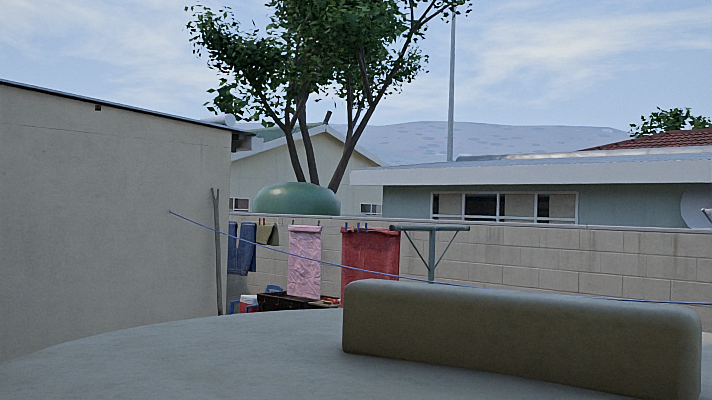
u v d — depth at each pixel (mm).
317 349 296
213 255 4307
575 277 6137
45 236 3541
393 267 5353
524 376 247
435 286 277
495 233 6737
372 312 282
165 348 298
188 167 4167
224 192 4364
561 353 240
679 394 220
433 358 266
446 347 264
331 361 271
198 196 4221
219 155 4333
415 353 271
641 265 5732
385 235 5440
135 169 3909
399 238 5335
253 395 222
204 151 4250
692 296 5442
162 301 4045
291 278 6219
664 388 222
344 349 290
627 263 5815
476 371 254
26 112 3466
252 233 6610
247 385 234
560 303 243
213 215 4304
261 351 291
